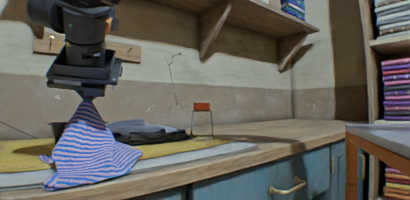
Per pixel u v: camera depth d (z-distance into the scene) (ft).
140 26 3.018
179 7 3.327
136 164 1.211
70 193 0.861
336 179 2.553
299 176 2.018
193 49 3.553
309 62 4.983
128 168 1.097
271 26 4.199
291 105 5.234
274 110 4.801
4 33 2.040
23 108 2.132
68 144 1.064
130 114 2.861
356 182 1.646
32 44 2.214
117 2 1.089
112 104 2.728
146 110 3.000
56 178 0.889
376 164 3.043
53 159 1.088
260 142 2.010
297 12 4.151
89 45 0.996
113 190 0.972
